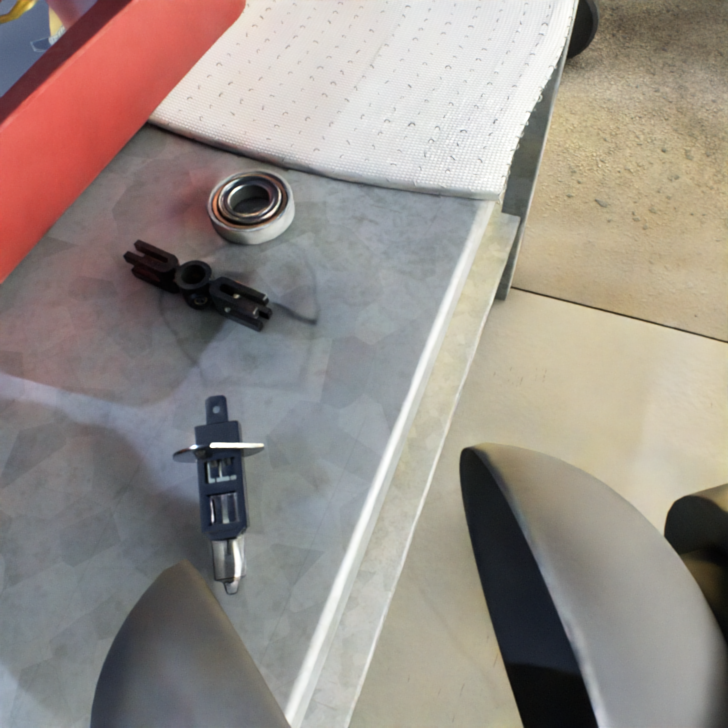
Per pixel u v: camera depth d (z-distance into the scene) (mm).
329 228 238
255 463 192
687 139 1122
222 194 240
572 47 1196
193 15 260
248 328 217
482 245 802
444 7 295
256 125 261
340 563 176
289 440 195
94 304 226
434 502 818
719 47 1253
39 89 202
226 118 264
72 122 222
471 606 753
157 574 177
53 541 183
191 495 188
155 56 249
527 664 69
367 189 247
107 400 206
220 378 208
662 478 817
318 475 189
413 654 730
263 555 178
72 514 187
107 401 206
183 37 260
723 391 874
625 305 953
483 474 63
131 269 228
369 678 720
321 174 250
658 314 942
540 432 859
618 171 1091
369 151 250
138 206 249
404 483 650
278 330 216
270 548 179
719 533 51
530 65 271
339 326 215
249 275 229
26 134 204
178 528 183
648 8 1327
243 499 175
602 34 1286
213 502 176
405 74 272
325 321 217
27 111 200
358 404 200
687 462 826
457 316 750
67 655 167
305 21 295
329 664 570
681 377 888
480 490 65
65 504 189
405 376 204
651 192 1063
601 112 1168
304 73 276
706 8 1323
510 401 884
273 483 188
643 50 1254
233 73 277
